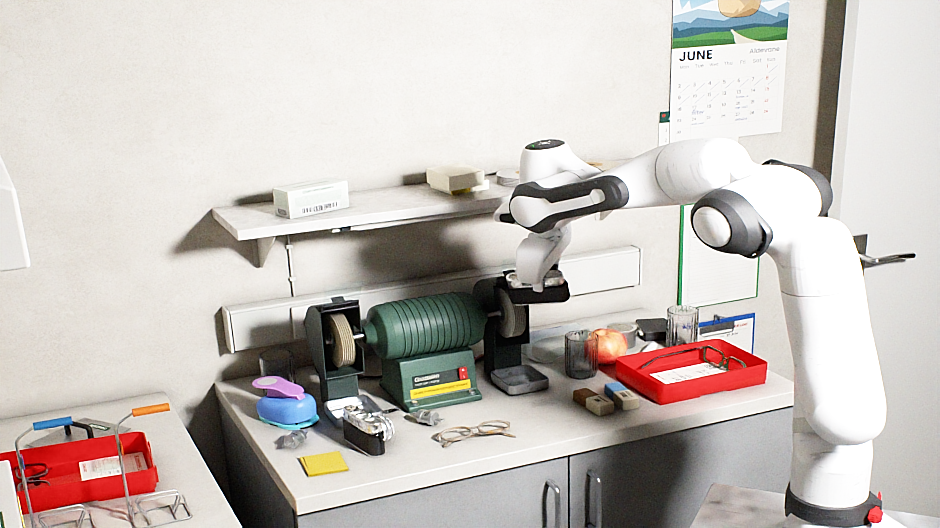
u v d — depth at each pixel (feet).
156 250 7.282
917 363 9.624
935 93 8.672
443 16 7.495
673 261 8.926
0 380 7.177
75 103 6.783
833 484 5.498
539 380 7.566
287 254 7.641
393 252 7.945
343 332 6.911
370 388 7.561
